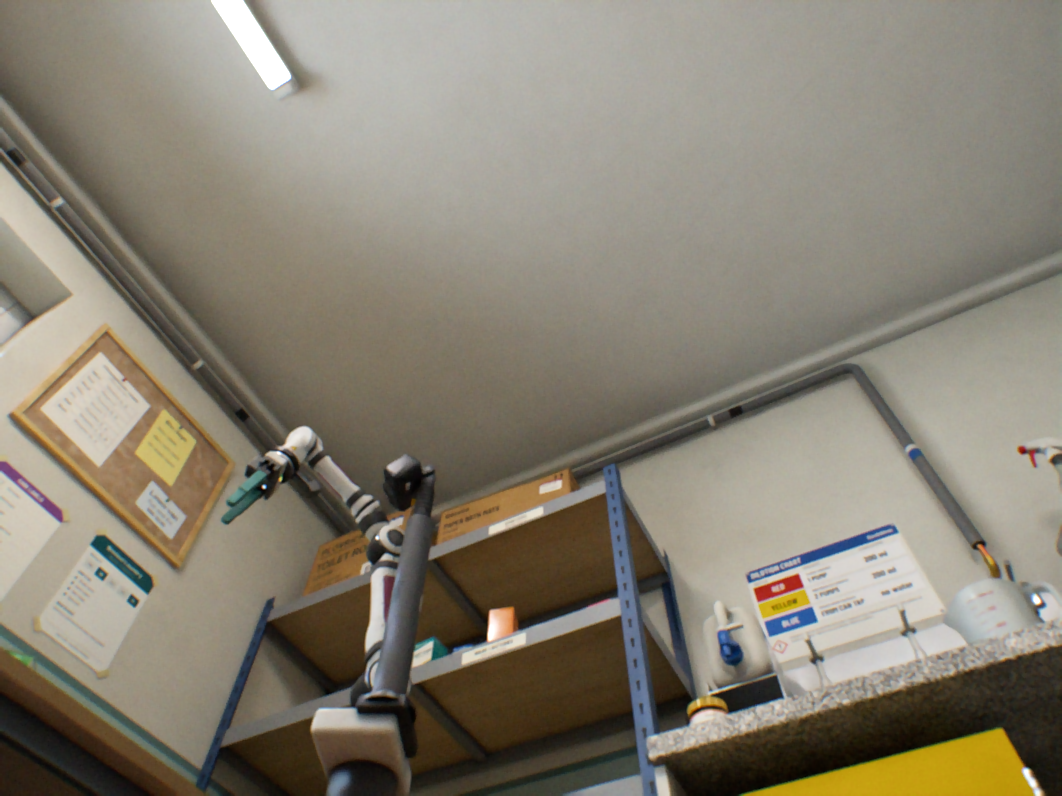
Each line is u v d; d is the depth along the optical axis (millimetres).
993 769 919
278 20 2028
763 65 2083
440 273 2443
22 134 2090
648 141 2202
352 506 1443
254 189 2291
